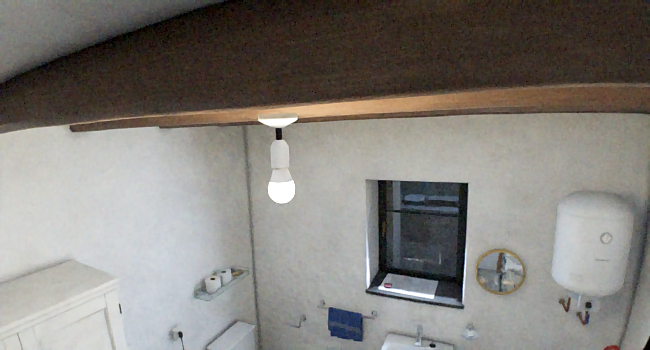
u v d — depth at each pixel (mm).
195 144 2363
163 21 418
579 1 214
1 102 694
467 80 270
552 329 1970
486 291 2148
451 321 2279
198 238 2406
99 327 1299
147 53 427
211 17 370
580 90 648
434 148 2187
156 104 440
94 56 486
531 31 233
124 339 1404
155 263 2064
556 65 232
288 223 2797
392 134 2302
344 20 300
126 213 1875
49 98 567
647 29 192
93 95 495
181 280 2260
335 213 2584
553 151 1869
